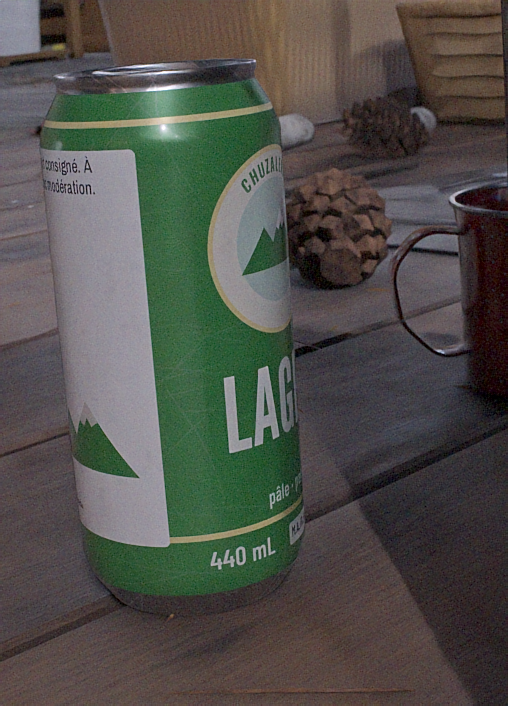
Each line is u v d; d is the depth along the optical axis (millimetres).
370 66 1768
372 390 564
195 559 355
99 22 5465
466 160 1275
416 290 742
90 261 339
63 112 338
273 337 353
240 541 357
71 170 335
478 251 524
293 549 373
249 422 351
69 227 341
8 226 1072
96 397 351
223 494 352
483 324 531
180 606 363
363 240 749
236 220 337
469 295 537
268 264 348
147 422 345
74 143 332
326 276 747
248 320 345
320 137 1566
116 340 342
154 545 355
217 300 339
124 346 341
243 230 339
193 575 356
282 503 365
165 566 356
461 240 537
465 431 504
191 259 334
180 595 359
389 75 1804
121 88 329
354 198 761
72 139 333
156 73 326
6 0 4790
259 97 344
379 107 1330
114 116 327
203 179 330
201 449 347
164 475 349
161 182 328
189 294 336
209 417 346
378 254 763
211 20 1663
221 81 334
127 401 346
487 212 510
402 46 1811
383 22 1766
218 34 1664
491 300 524
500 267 516
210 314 339
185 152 327
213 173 331
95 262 338
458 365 592
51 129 341
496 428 512
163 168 327
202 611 366
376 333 657
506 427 517
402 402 545
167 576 357
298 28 1640
